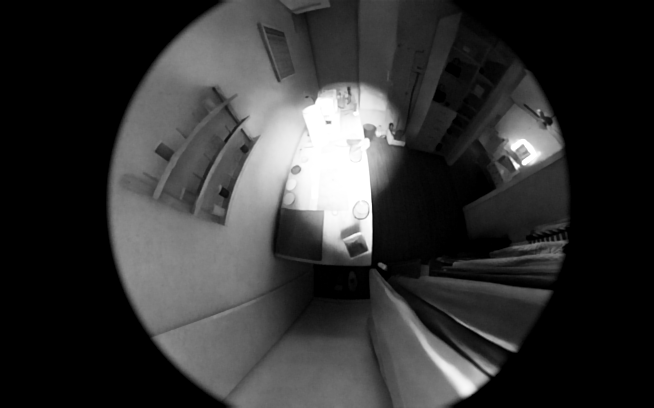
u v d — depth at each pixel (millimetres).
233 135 197
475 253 518
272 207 539
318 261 498
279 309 396
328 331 431
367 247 433
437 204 1286
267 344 179
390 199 1377
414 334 94
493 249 307
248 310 208
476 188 1284
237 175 257
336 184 636
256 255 381
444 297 114
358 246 509
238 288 226
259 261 391
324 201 605
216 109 107
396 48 379
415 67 480
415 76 658
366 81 811
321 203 601
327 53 560
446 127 980
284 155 625
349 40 387
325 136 710
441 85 592
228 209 219
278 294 438
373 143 1754
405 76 714
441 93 643
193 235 119
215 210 179
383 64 554
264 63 187
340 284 1046
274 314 339
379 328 265
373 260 1137
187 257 85
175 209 73
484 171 1187
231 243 259
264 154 439
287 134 617
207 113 105
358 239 515
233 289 203
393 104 1213
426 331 71
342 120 885
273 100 382
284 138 592
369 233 530
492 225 549
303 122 829
